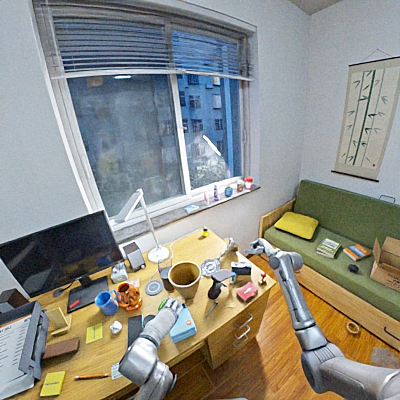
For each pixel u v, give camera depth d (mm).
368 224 1267
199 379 907
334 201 1518
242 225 1629
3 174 564
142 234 1072
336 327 1062
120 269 890
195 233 1254
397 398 81
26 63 484
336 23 1062
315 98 1487
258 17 950
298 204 1885
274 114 1368
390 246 1002
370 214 1246
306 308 432
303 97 1527
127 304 657
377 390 144
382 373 159
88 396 398
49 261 653
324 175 1691
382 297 850
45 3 445
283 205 1882
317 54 1297
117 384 438
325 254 1262
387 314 837
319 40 1228
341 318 1113
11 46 434
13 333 497
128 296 666
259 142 1382
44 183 675
